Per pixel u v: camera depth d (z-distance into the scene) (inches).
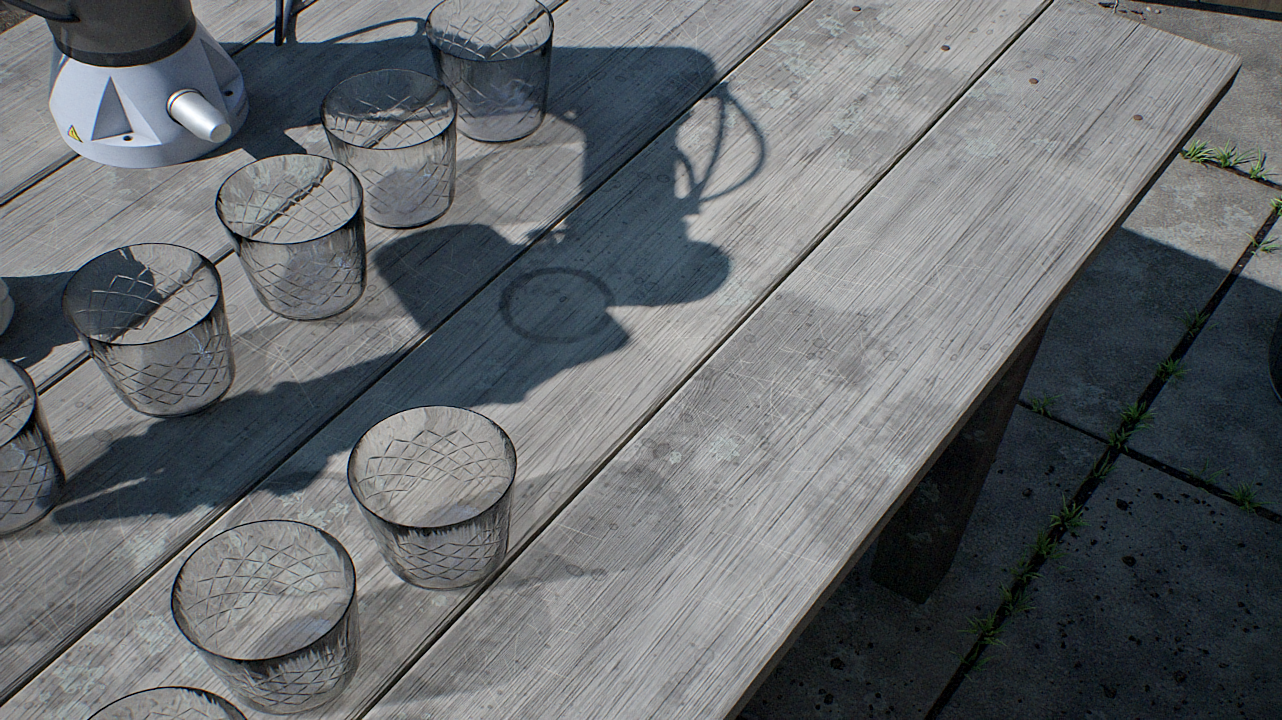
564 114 42.94
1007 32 45.88
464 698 30.83
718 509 34.06
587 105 43.23
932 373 36.87
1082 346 77.47
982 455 57.13
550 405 35.94
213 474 34.39
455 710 30.65
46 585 32.39
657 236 39.79
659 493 34.31
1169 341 77.82
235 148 41.64
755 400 36.18
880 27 45.92
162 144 40.43
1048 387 75.60
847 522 33.90
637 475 34.63
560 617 32.12
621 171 41.43
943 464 58.46
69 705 30.57
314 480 34.34
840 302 38.36
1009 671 65.07
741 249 39.54
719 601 32.47
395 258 39.03
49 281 38.19
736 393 36.31
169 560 33.17
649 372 36.69
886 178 41.48
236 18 45.45
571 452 35.03
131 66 39.02
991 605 67.19
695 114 43.08
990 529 69.88
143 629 31.74
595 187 41.20
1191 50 45.45
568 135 42.35
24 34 44.67
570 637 31.81
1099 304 79.45
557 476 34.56
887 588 67.63
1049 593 67.70
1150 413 74.56
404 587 32.53
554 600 32.40
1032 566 68.83
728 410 35.95
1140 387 75.74
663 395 36.29
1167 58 45.18
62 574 32.57
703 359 37.20
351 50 44.58
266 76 43.70
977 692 64.37
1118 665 65.40
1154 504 71.06
